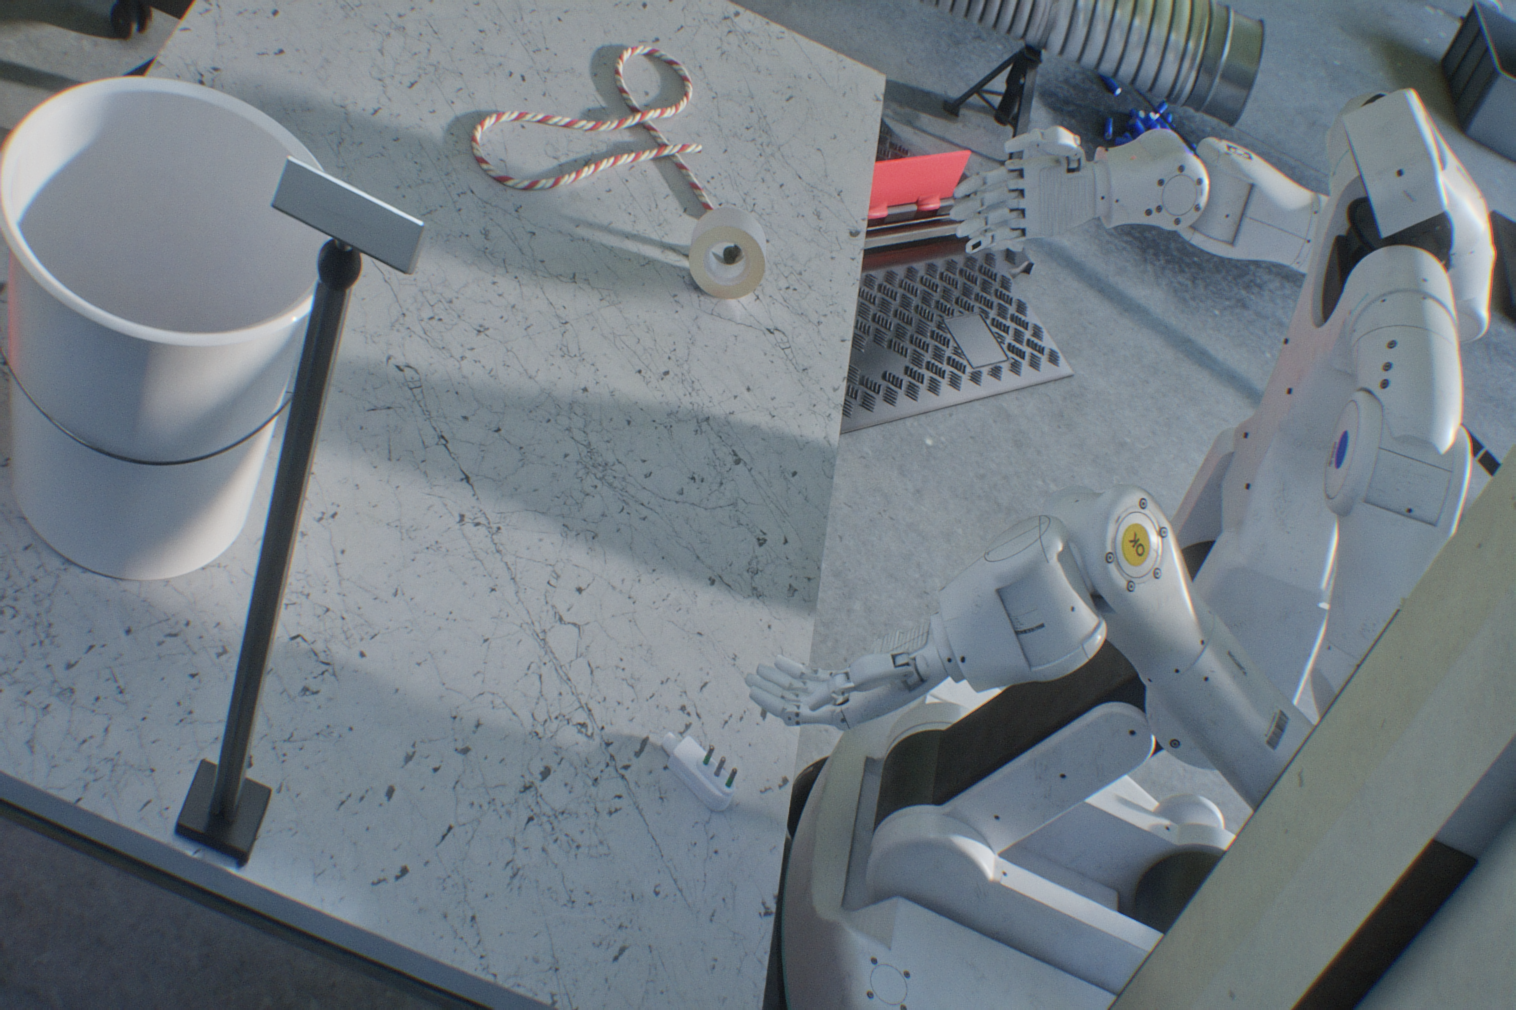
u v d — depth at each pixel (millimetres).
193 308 1616
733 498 1844
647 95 2237
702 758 1589
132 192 1541
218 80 1960
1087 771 2058
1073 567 1474
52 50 3149
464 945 1413
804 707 1526
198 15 2019
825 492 1900
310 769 1462
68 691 1420
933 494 3264
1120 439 3578
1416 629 1365
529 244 1976
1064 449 3490
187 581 1532
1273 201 2058
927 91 4147
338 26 2099
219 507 1503
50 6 3223
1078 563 1489
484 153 2048
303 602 1564
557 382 1856
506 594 1655
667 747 1599
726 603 1749
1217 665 1529
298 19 2080
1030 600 1461
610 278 1990
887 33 4248
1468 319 2063
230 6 2050
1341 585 1577
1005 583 1461
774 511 1854
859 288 3522
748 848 1575
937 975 2103
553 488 1760
